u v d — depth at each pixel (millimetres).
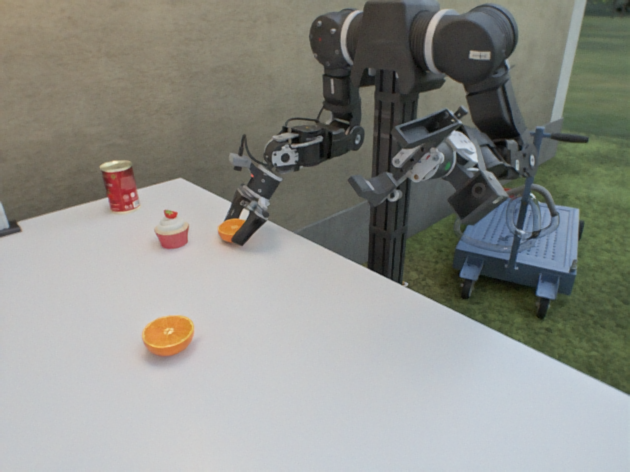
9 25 1029
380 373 587
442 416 522
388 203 934
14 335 665
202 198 1153
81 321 695
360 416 525
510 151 708
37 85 1109
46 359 618
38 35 1076
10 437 501
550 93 3560
